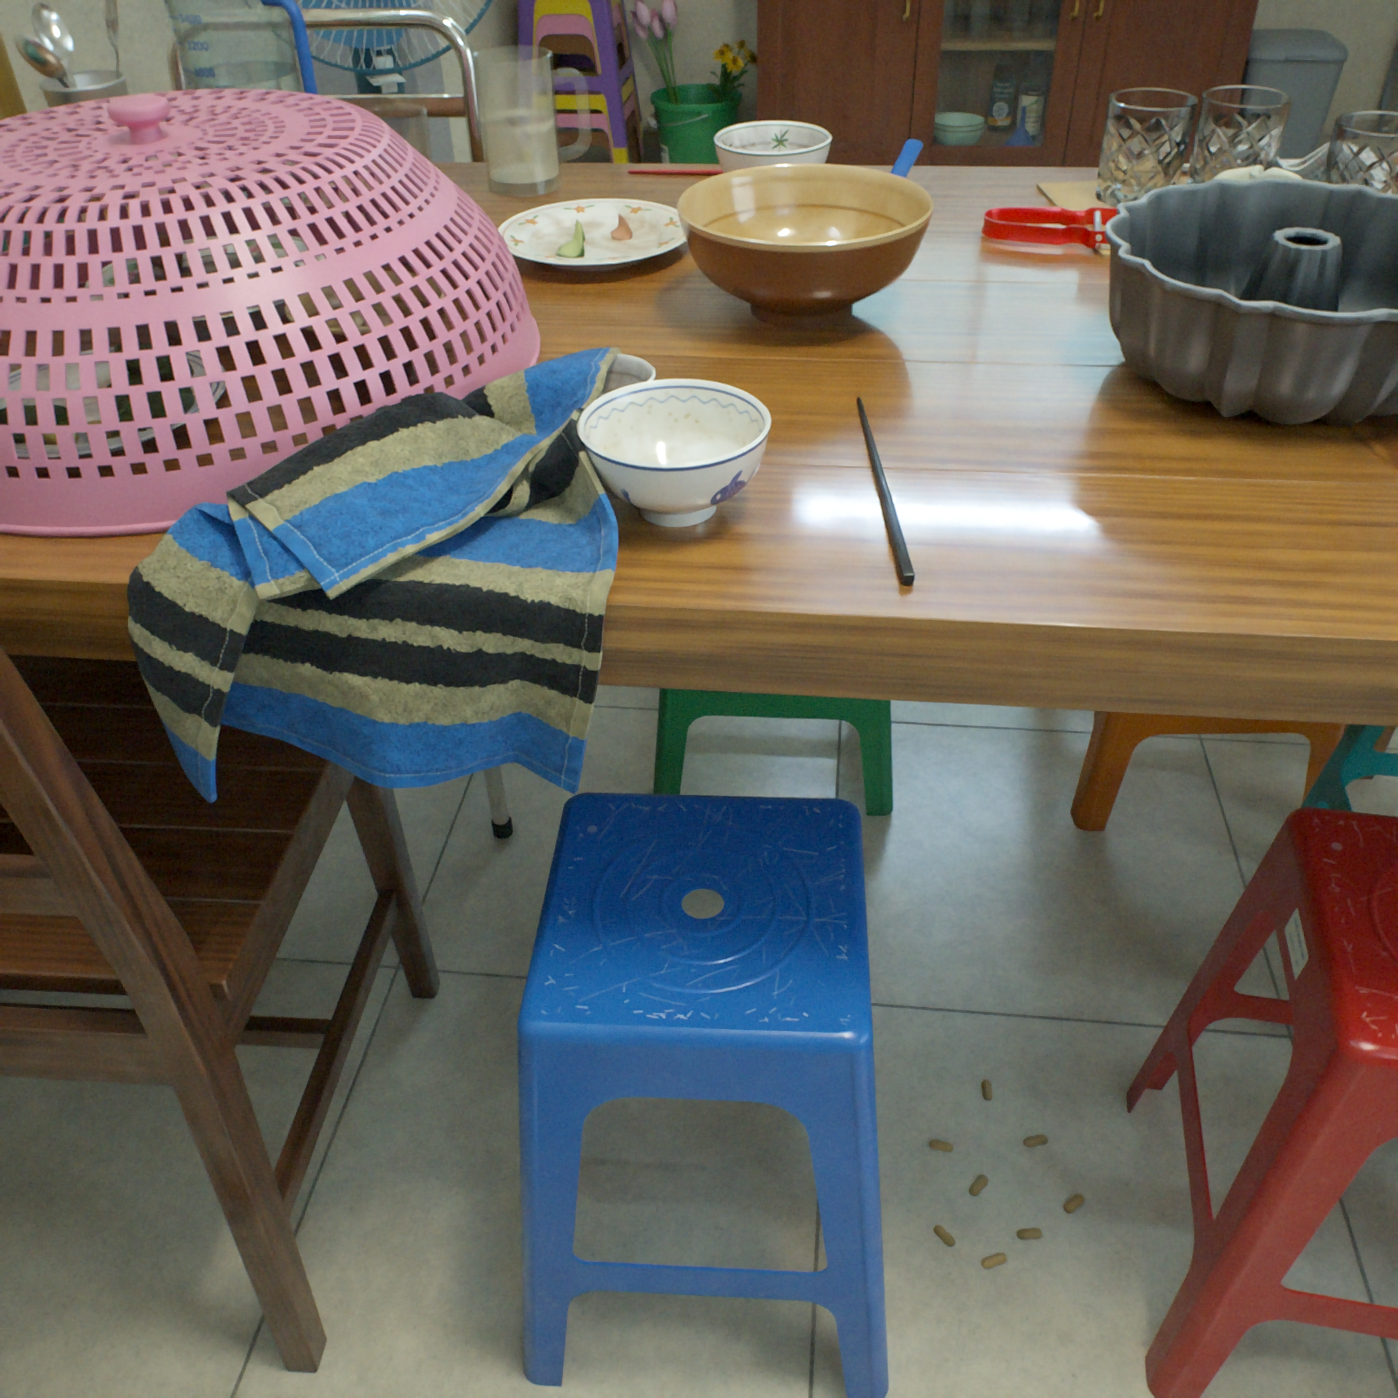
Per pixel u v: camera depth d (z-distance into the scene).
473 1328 1.123
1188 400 0.856
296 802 1.012
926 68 3.322
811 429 0.852
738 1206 1.208
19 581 0.729
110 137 0.857
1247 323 0.772
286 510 0.701
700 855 0.954
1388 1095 0.818
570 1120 0.879
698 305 1.033
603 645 0.709
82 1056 0.883
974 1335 1.108
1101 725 1.527
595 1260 1.170
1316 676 0.668
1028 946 1.452
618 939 0.891
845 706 1.536
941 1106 1.289
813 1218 1.197
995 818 1.619
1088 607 0.678
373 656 0.718
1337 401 0.798
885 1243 1.176
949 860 1.562
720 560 0.724
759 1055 0.829
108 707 1.116
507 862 1.577
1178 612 0.672
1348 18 3.517
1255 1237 0.922
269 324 0.752
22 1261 1.182
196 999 0.849
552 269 1.107
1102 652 0.674
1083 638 0.670
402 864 1.275
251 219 1.120
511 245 1.105
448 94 1.447
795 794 1.663
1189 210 0.938
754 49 3.738
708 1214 1.203
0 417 0.831
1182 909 1.490
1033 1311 1.123
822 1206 0.916
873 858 1.568
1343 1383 1.070
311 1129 1.079
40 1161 1.264
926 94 3.361
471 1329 1.122
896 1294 1.138
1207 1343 1.002
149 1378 1.096
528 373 0.825
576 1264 0.978
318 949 1.473
